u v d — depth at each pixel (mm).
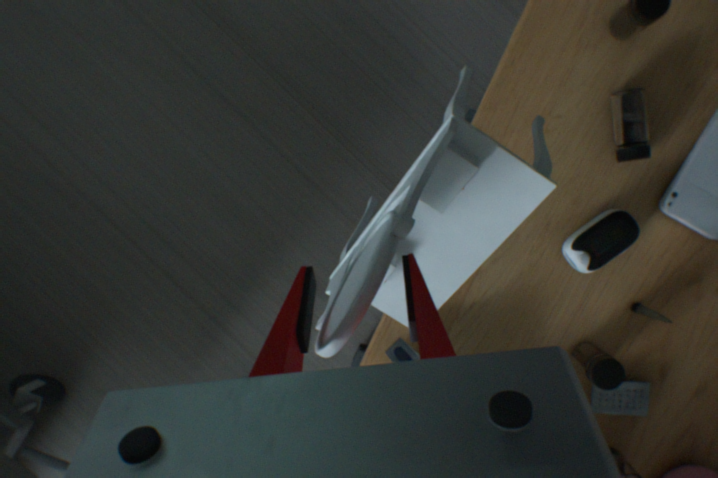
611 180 535
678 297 540
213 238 1425
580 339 548
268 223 1414
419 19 1356
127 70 1404
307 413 90
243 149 1403
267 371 135
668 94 526
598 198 537
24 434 1259
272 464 83
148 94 1406
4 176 1443
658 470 554
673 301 540
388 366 97
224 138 1404
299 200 1406
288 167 1401
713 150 513
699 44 521
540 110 533
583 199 537
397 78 1369
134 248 1439
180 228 1428
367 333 1422
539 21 527
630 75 526
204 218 1423
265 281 1426
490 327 552
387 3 1357
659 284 540
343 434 86
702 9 518
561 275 544
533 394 87
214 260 1430
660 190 533
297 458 83
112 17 1396
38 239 1451
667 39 522
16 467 974
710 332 541
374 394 92
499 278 548
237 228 1420
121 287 1449
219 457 85
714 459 550
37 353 1475
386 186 1391
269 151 1400
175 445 89
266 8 1373
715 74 522
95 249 1445
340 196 1399
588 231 514
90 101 1415
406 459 81
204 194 1418
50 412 1486
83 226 1442
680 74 524
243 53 1385
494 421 84
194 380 1457
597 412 541
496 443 81
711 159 513
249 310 1435
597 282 543
